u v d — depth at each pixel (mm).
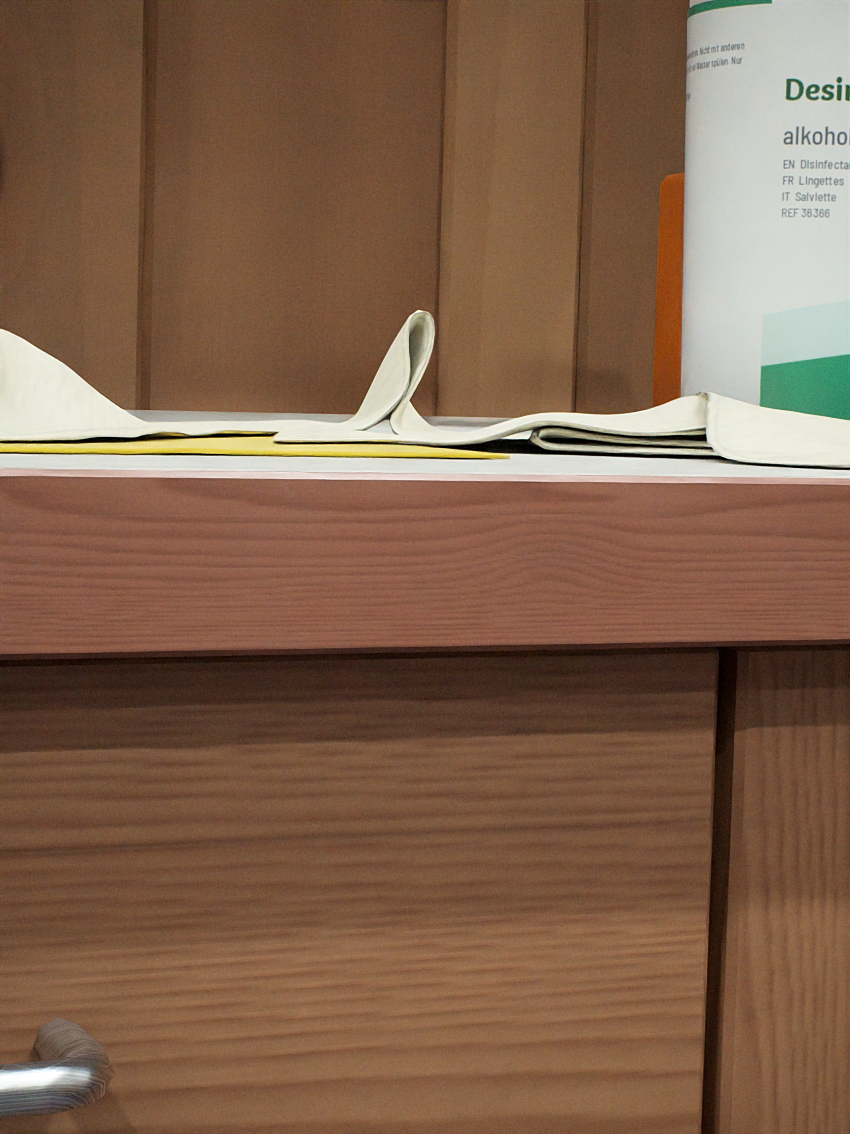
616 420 727
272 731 560
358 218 1203
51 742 540
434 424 1019
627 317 1264
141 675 547
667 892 602
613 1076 600
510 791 584
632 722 595
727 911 612
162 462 554
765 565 574
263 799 560
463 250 1226
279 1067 567
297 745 562
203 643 523
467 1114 586
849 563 583
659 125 1262
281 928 564
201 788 554
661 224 1124
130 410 1125
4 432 625
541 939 590
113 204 1156
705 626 569
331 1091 572
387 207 1209
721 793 614
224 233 1178
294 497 528
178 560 519
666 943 603
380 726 570
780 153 908
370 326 1210
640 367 1269
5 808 537
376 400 791
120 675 545
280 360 1194
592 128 1249
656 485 562
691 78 943
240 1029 562
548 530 552
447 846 579
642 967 601
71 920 545
